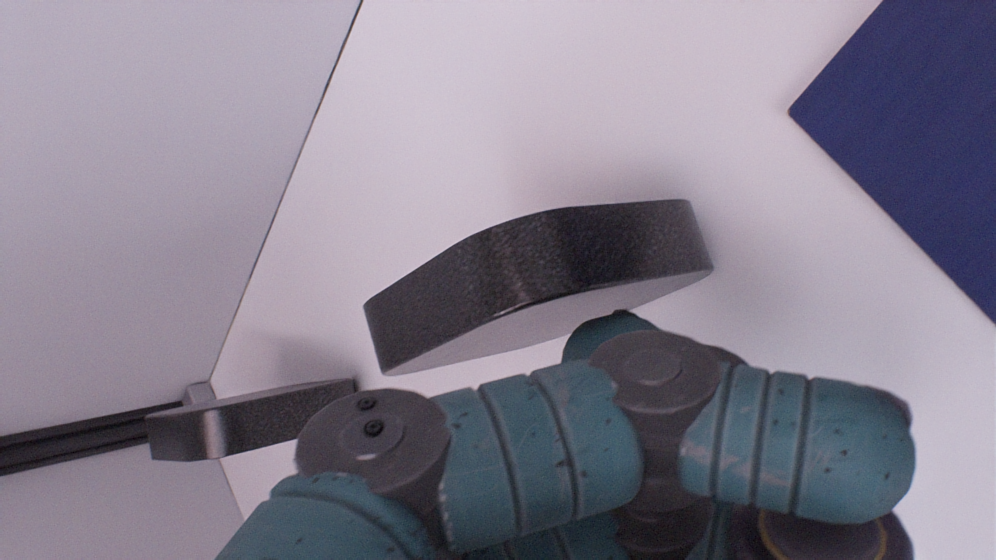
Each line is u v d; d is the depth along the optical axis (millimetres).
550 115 331
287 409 412
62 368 515
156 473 586
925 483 236
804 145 253
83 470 563
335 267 464
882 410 142
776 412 143
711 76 275
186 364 584
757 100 263
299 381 509
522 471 141
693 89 280
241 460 586
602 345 162
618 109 305
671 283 263
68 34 350
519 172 347
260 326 542
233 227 500
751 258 271
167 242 479
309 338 495
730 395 147
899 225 220
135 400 584
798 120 238
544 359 347
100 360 529
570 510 147
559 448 143
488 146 360
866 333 245
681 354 157
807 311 258
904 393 238
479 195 368
